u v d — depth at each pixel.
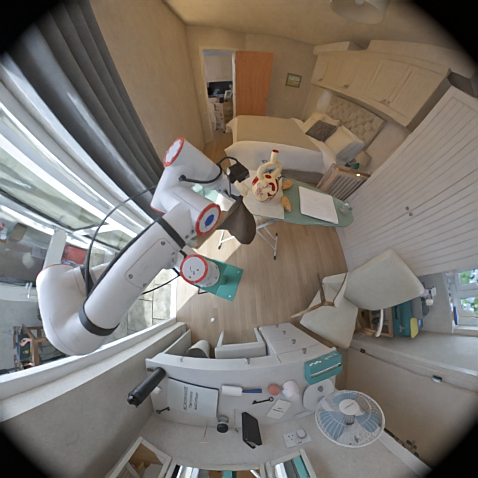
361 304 0.813
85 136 0.182
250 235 0.782
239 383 0.431
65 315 0.092
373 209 0.911
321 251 1.477
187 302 1.259
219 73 1.777
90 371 0.191
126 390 0.271
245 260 1.443
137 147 0.404
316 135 1.404
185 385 0.403
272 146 1.322
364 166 1.214
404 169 0.475
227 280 1.346
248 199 0.661
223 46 0.746
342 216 0.632
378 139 0.828
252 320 1.193
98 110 0.163
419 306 0.427
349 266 1.341
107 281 0.136
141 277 0.166
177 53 0.492
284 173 1.783
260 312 1.224
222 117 2.352
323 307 0.911
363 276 0.662
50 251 0.510
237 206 0.522
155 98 0.541
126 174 0.398
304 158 1.405
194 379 0.434
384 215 0.786
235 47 0.809
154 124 0.641
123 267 0.151
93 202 0.430
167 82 0.589
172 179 0.231
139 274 0.163
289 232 1.580
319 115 1.412
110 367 0.269
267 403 0.372
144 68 0.299
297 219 0.615
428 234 0.369
